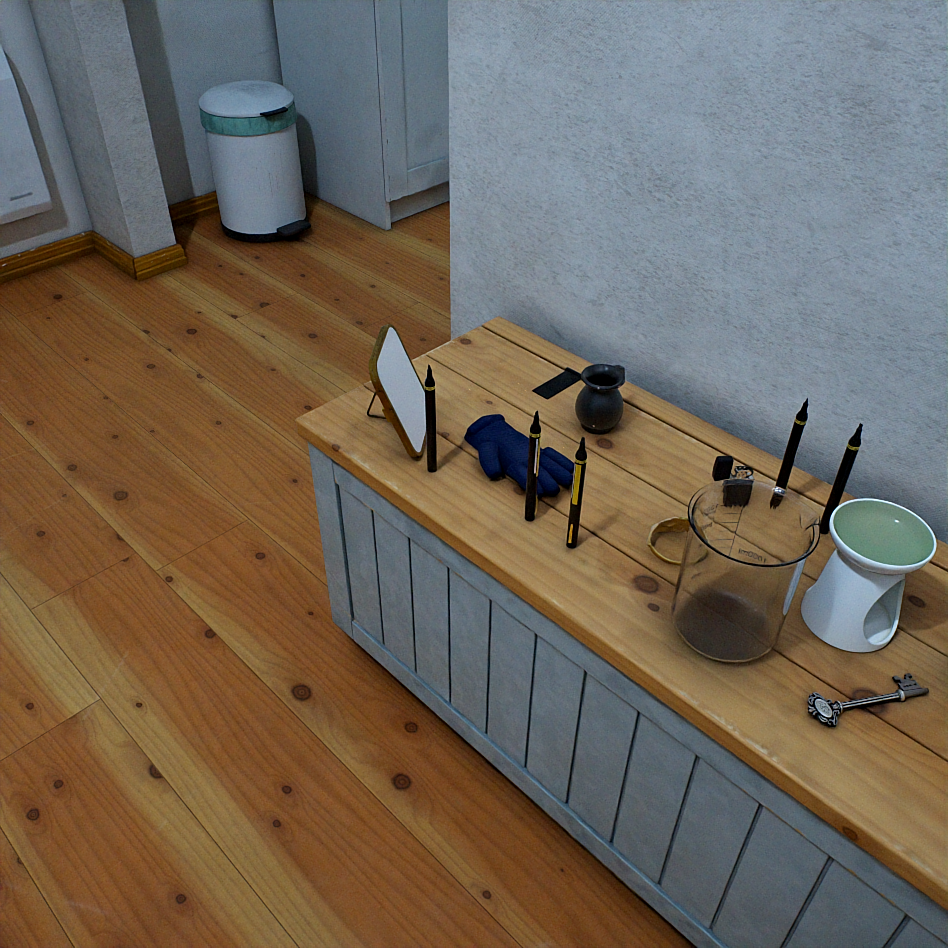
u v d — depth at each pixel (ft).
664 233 3.585
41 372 6.657
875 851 2.389
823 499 3.395
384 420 3.759
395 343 3.551
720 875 3.066
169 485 5.685
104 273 7.852
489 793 4.066
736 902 3.070
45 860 3.814
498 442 3.550
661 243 3.618
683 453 3.603
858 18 2.715
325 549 4.232
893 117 2.770
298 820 3.959
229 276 7.829
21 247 7.717
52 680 4.527
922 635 2.891
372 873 3.780
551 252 4.084
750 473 3.266
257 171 7.913
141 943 3.559
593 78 3.496
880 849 2.372
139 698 4.447
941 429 3.117
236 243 8.324
